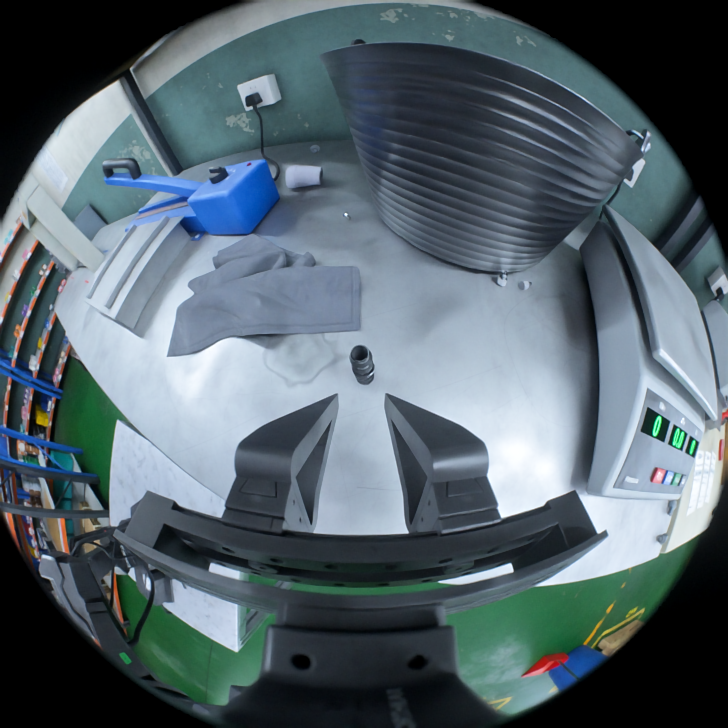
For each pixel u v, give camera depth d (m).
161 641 0.516
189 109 0.280
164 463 0.398
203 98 0.255
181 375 0.241
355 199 0.305
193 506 0.366
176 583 0.301
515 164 0.098
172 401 0.232
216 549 0.053
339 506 0.188
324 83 0.256
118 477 0.391
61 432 1.180
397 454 0.114
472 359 0.216
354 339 0.233
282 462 0.069
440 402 0.207
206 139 0.410
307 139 0.421
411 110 0.094
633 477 0.109
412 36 0.106
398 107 0.096
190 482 0.382
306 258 0.252
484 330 0.224
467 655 0.532
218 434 0.216
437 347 0.223
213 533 0.051
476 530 0.055
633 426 0.112
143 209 0.337
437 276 0.248
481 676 0.411
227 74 0.196
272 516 0.059
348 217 0.284
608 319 0.171
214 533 0.051
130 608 0.608
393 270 0.255
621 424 0.127
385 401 0.141
